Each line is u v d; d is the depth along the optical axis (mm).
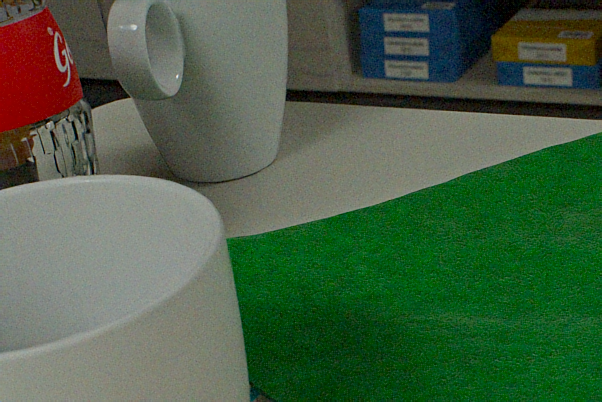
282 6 489
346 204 477
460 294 396
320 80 2473
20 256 306
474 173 454
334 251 415
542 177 450
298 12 2414
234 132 493
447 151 516
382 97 2525
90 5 2626
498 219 433
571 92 2288
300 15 2415
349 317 384
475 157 507
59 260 311
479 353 357
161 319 240
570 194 445
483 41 2530
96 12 2629
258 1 471
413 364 355
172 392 247
